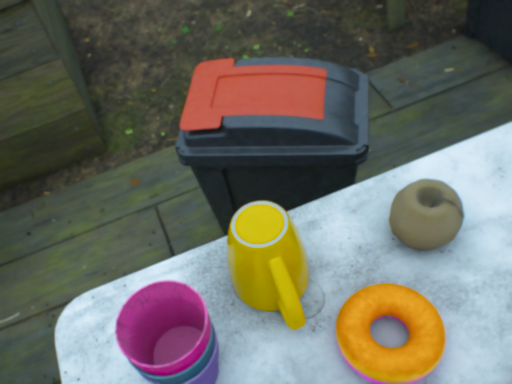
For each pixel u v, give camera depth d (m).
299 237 0.518
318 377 0.515
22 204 1.773
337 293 0.564
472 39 1.847
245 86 1.152
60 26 2.017
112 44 2.222
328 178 1.164
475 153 0.638
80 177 1.806
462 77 1.748
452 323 0.522
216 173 1.208
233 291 0.588
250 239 0.495
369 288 0.523
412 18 1.968
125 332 0.461
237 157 1.123
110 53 2.190
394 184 0.633
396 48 1.891
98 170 1.810
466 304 0.531
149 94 1.987
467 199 0.602
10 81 1.526
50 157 1.784
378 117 1.719
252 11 2.182
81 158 1.833
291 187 1.239
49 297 1.534
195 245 1.548
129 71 2.099
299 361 0.528
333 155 1.073
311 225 0.620
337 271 0.579
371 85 1.812
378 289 0.519
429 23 1.937
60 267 1.590
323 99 1.112
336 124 1.070
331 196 0.640
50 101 1.621
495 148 0.637
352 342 0.493
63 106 1.650
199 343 0.426
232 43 2.075
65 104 1.647
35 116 1.643
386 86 1.788
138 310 0.476
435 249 0.573
